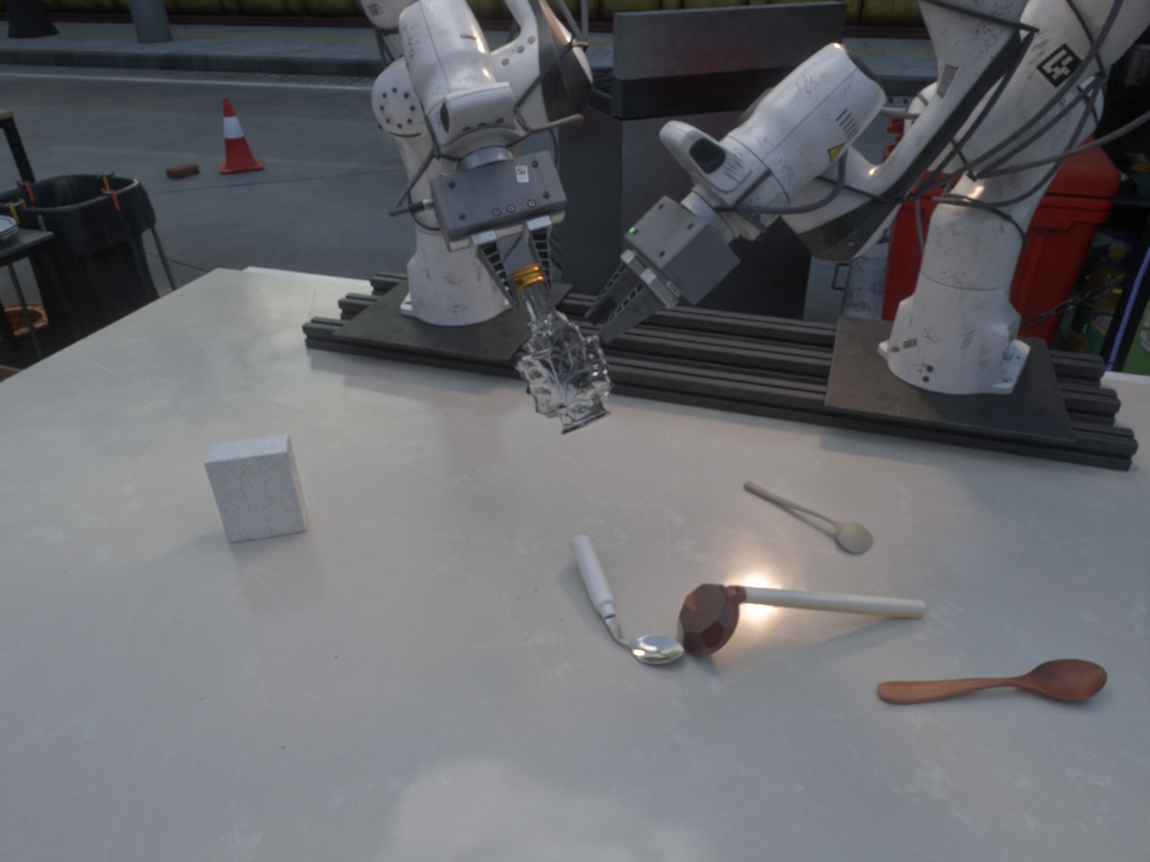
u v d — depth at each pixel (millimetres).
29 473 1052
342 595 855
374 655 786
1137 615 815
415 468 1049
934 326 1077
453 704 736
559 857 615
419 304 1312
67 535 945
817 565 883
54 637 811
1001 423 1032
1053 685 740
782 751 690
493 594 853
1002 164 961
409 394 1211
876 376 1139
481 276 1290
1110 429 1027
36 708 739
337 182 5331
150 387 1240
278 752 696
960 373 1084
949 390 1093
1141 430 1099
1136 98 2622
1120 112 3086
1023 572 869
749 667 766
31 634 815
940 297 1058
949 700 731
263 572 887
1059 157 893
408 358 1287
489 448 1086
